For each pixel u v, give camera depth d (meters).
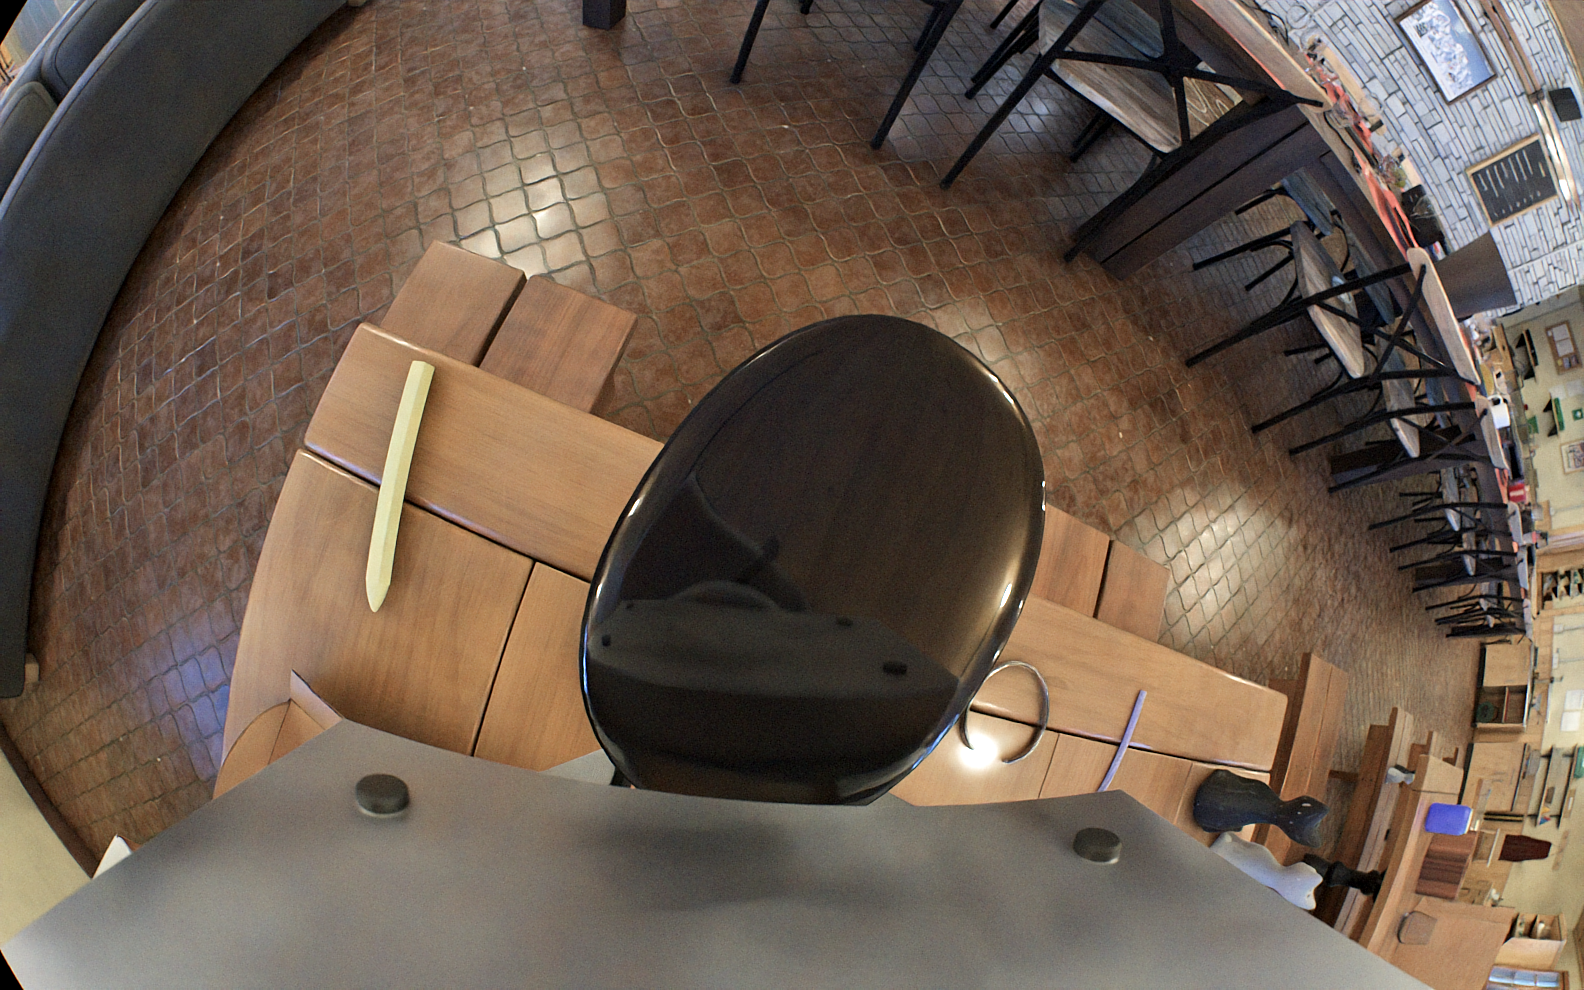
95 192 0.344
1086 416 1.294
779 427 0.085
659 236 1.057
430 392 0.234
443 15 0.973
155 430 0.657
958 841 0.057
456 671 0.220
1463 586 2.649
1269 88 0.614
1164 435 1.377
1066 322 1.326
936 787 0.275
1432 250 0.972
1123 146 1.593
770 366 0.086
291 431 0.788
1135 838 0.055
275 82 0.797
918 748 0.091
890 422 0.088
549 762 0.226
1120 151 1.578
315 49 0.842
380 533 0.208
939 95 1.358
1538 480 2.685
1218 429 1.468
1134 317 1.417
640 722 0.082
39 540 0.433
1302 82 0.542
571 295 0.550
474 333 0.514
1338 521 1.696
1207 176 0.968
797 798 0.087
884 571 0.088
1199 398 1.457
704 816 0.057
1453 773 0.649
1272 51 0.517
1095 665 0.315
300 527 0.204
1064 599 0.663
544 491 0.245
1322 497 1.666
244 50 0.583
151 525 0.633
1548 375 2.520
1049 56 0.851
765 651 0.085
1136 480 1.316
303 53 0.829
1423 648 2.057
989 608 0.092
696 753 0.083
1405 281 0.826
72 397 0.486
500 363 0.519
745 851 0.051
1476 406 0.829
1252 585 1.428
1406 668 1.914
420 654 0.216
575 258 1.002
